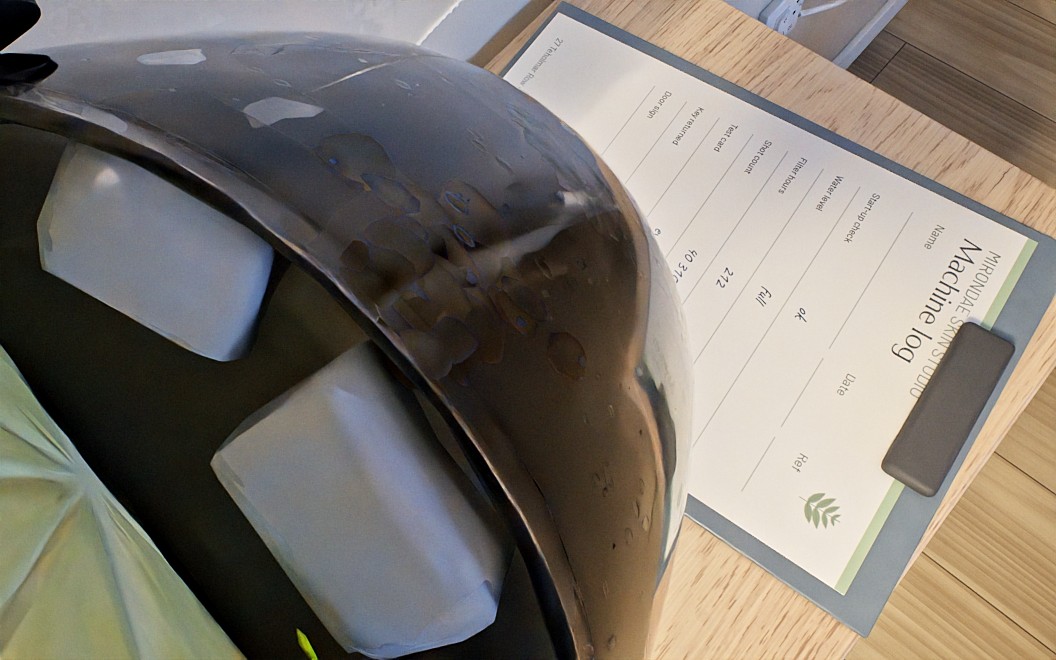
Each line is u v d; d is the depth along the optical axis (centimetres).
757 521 35.7
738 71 45.5
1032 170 125.4
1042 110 129.4
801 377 38.0
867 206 41.1
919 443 35.5
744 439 37.1
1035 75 132.0
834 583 34.4
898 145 42.7
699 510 36.2
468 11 45.1
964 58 134.6
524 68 46.6
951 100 131.7
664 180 42.8
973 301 38.6
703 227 41.5
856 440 36.6
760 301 39.7
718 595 35.0
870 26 130.6
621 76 45.7
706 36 46.7
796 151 42.7
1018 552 104.5
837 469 36.2
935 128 42.9
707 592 35.1
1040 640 100.4
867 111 43.7
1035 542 104.8
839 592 34.3
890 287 39.3
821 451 36.6
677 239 41.4
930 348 37.9
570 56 46.7
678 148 43.5
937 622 102.3
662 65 45.8
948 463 35.1
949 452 35.2
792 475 36.3
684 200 42.3
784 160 42.6
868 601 34.0
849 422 36.9
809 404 37.4
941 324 38.3
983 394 36.0
